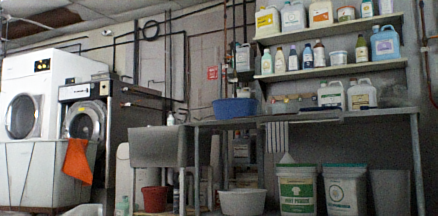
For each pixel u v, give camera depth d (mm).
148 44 5736
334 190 2459
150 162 2989
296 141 3069
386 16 2646
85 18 5863
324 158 2946
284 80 3165
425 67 2687
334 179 2462
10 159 3621
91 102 4313
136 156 3060
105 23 6054
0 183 3648
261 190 2951
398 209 2212
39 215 4174
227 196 2721
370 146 2797
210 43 5202
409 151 2671
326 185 2531
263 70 3125
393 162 2711
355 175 2415
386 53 2659
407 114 2210
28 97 4660
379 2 2773
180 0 5221
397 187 2221
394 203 2224
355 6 2975
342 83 2950
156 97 4877
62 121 4537
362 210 2418
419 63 2709
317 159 2971
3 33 6724
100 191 4004
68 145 3507
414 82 2709
